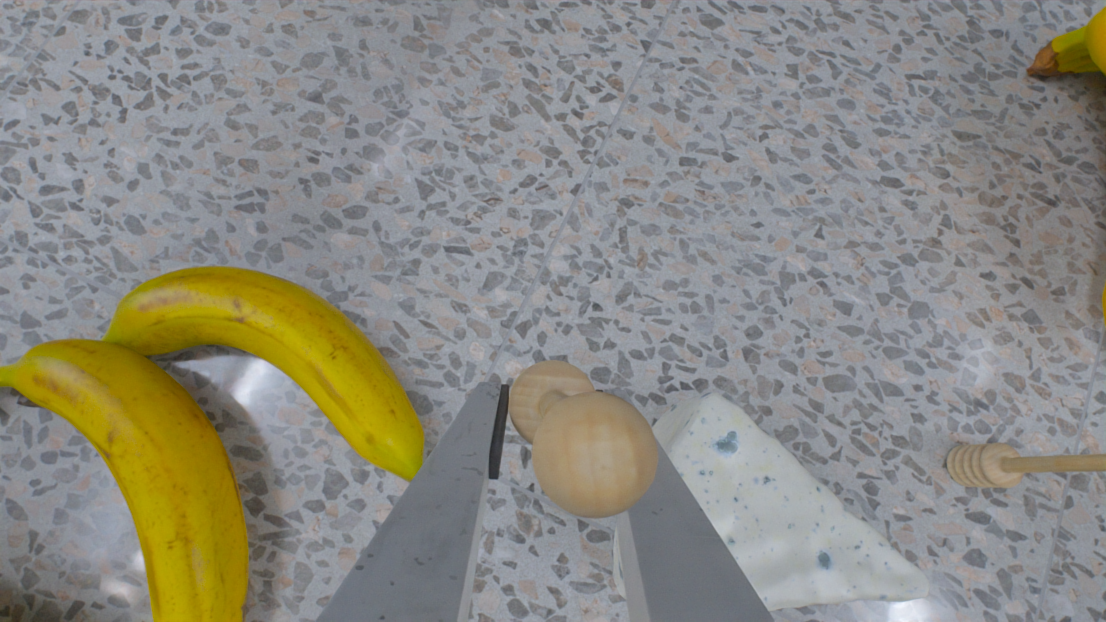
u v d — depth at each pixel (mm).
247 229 307
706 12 358
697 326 313
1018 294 331
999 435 312
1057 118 360
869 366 315
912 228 336
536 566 281
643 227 324
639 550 95
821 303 321
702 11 358
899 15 368
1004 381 319
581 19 350
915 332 322
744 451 232
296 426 287
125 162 310
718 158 336
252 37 332
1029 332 327
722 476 229
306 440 286
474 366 300
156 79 322
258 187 312
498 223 318
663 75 346
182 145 314
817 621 285
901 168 344
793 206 333
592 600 279
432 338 301
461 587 85
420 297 306
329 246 308
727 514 225
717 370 309
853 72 356
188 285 265
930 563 295
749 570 223
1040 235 341
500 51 341
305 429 287
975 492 304
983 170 348
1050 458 256
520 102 335
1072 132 358
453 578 86
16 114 311
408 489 106
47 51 321
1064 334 328
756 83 349
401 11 342
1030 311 330
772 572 223
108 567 267
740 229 328
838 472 301
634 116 338
